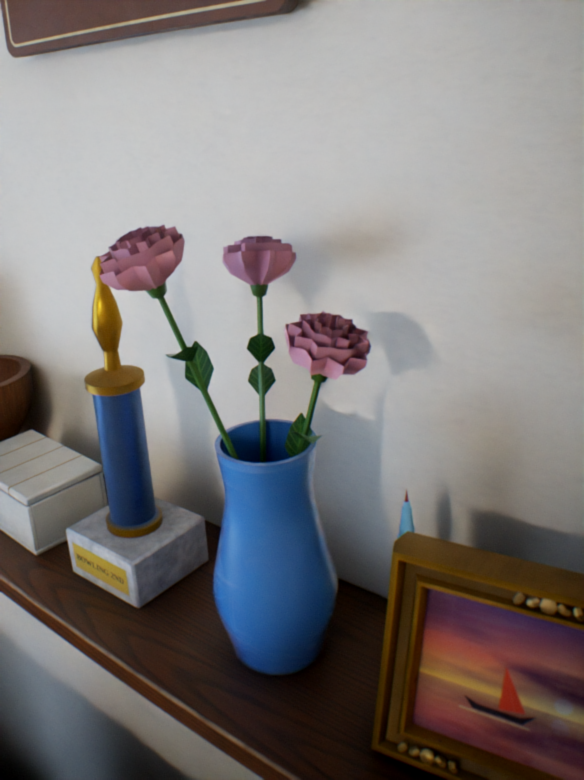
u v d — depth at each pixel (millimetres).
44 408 796
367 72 436
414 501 483
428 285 441
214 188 547
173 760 794
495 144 391
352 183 462
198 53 526
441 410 453
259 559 432
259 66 491
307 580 434
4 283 793
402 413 475
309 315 409
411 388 466
